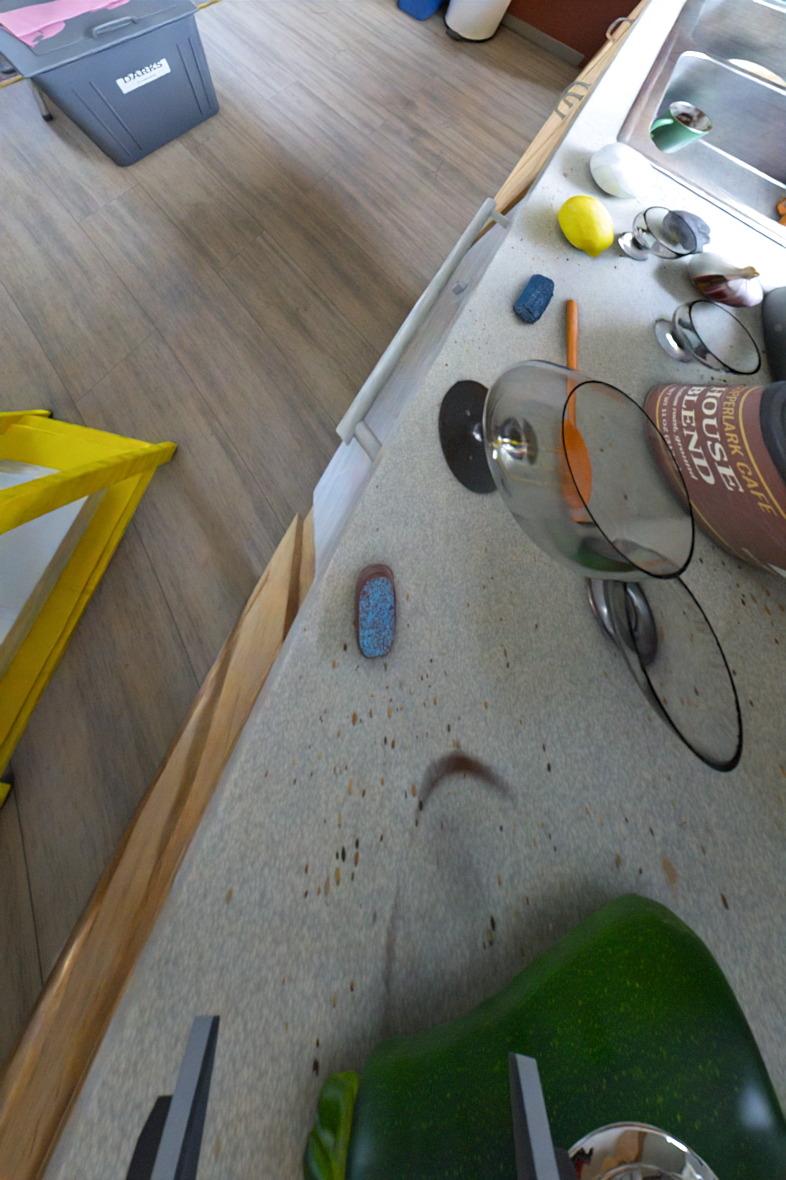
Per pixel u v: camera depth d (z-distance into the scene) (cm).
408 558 32.3
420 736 28.8
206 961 25.4
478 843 27.7
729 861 29.4
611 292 47.4
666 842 29.1
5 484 76.5
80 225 125.2
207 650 84.7
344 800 27.5
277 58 184.0
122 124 124.1
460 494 34.7
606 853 28.4
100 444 87.0
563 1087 23.6
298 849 26.7
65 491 56.5
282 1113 24.5
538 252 48.9
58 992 57.4
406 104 178.0
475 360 40.5
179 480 95.4
